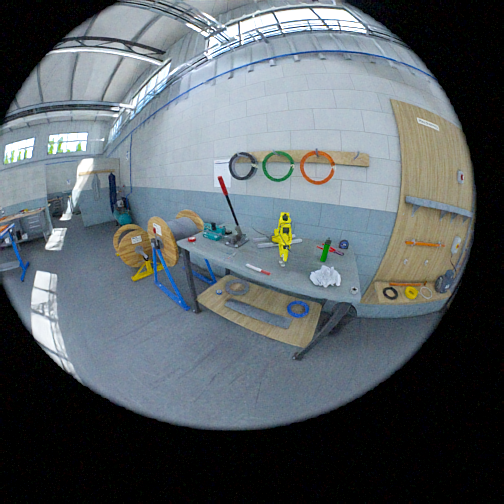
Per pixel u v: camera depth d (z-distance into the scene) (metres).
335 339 0.640
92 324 0.606
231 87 1.226
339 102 0.729
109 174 3.630
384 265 0.679
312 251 0.839
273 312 0.966
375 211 0.743
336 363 0.371
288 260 0.765
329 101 0.774
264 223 1.314
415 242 0.475
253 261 0.777
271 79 0.978
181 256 2.278
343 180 0.869
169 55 1.786
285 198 1.164
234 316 0.948
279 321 0.847
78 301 0.788
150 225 1.351
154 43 1.460
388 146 0.590
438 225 0.306
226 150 1.414
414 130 0.372
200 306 1.268
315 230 1.052
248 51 0.957
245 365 0.577
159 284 1.518
